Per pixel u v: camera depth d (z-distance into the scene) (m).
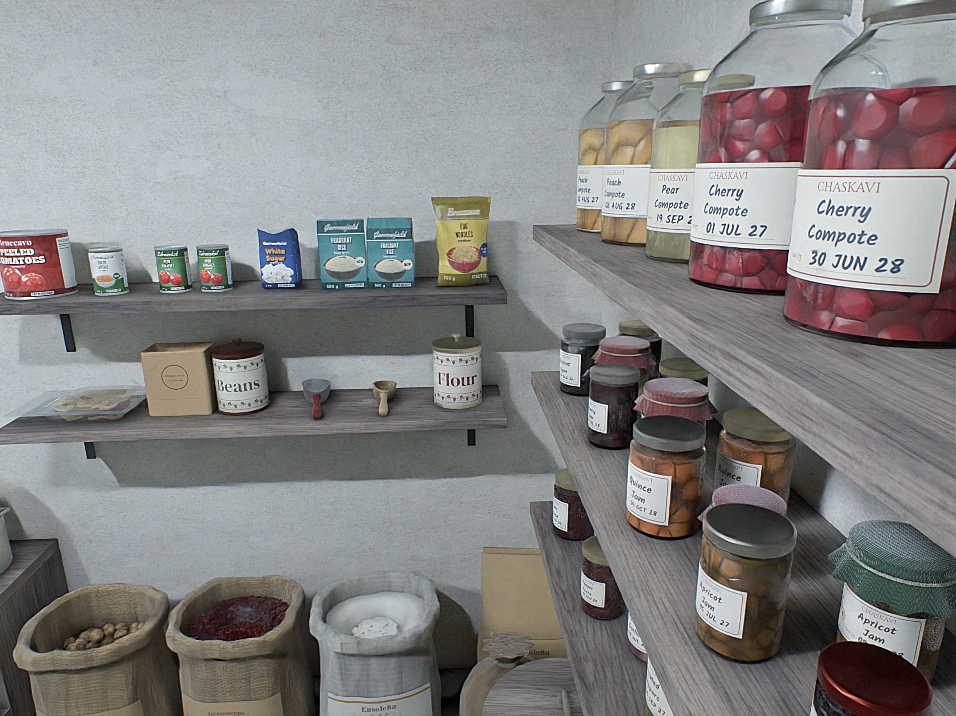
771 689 0.543
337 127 1.734
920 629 0.518
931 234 0.386
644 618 0.630
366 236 1.640
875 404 0.315
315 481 2.005
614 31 1.702
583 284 1.890
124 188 1.743
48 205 1.742
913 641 0.521
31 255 1.561
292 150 1.743
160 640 1.823
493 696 1.434
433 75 1.714
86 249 1.779
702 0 1.139
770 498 0.678
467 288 1.665
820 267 0.431
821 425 0.323
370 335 1.892
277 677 1.753
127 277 1.806
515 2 1.679
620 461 0.965
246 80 1.690
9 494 1.956
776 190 0.551
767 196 0.555
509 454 2.021
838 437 0.309
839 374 0.360
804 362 0.382
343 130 1.737
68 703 1.683
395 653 1.721
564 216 1.834
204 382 1.711
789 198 0.549
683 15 1.228
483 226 1.671
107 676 1.693
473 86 1.727
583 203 1.135
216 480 1.985
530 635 1.896
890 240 0.395
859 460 0.294
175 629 1.727
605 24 1.706
